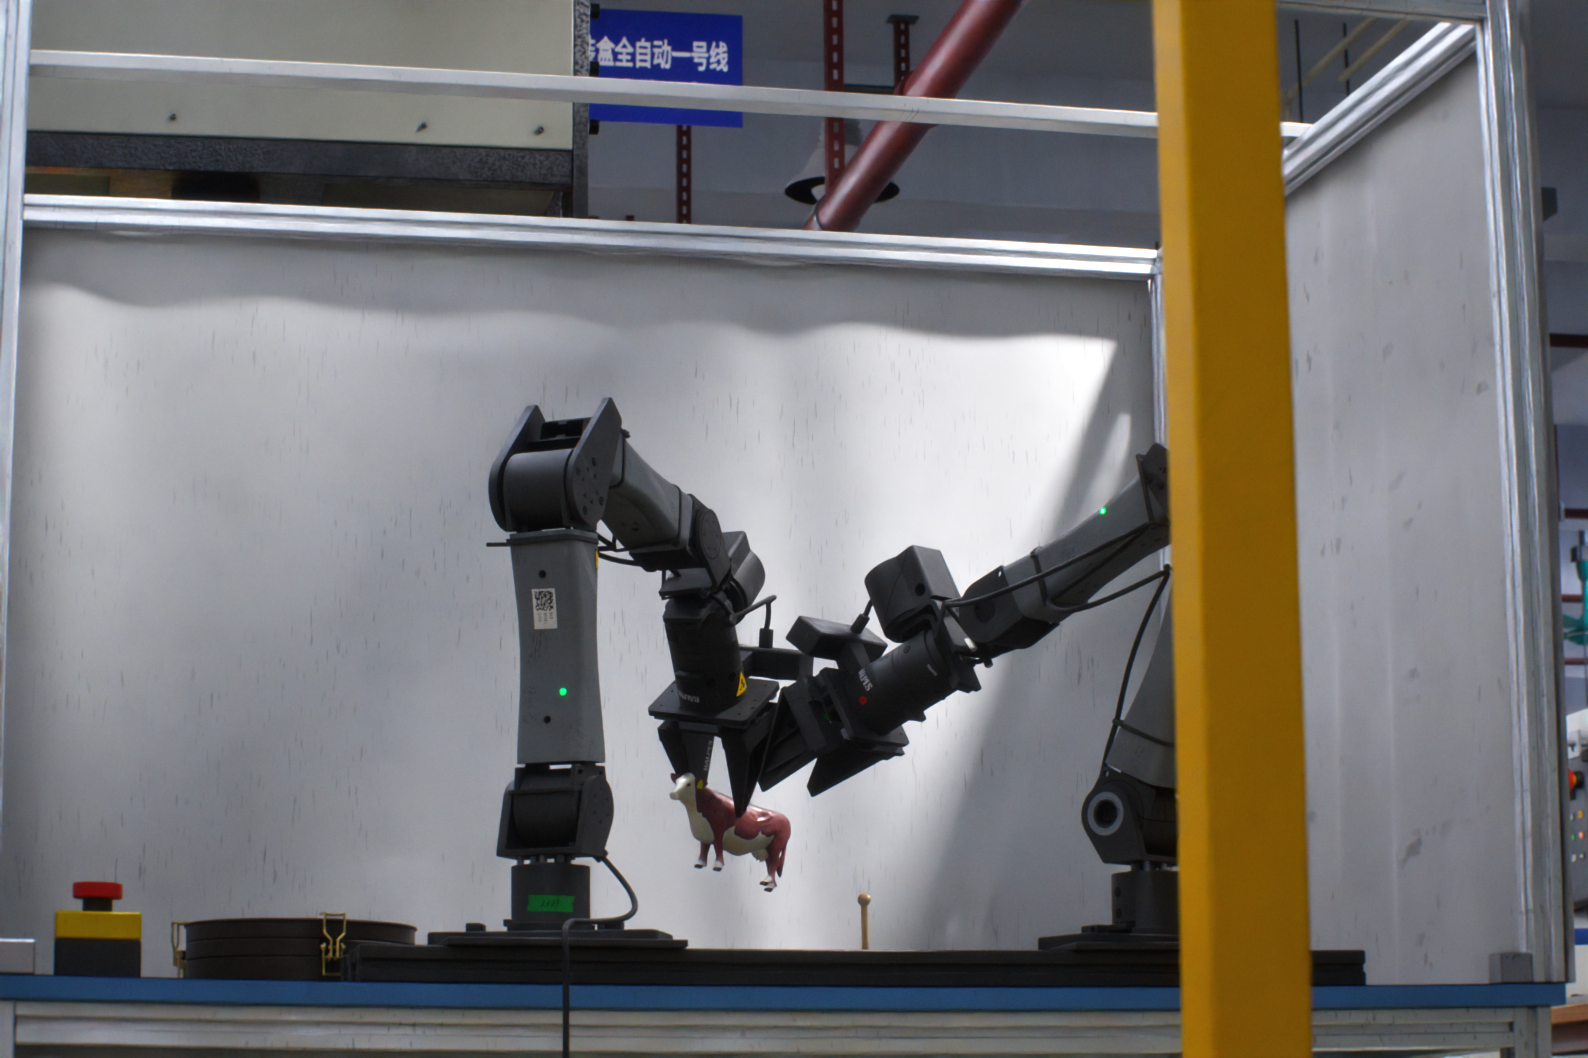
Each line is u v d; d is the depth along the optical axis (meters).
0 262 2.745
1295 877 1.292
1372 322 3.454
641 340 3.867
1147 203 10.015
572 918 2.726
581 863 3.733
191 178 4.467
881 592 3.147
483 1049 2.721
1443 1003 2.894
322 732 3.699
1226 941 1.282
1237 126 1.343
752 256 3.885
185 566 3.710
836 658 3.171
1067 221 10.103
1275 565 1.313
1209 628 1.303
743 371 3.883
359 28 4.453
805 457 3.885
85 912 2.707
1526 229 3.043
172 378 3.742
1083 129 3.518
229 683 3.694
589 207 9.922
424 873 3.703
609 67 7.260
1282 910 1.289
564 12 4.508
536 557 2.867
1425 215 3.312
